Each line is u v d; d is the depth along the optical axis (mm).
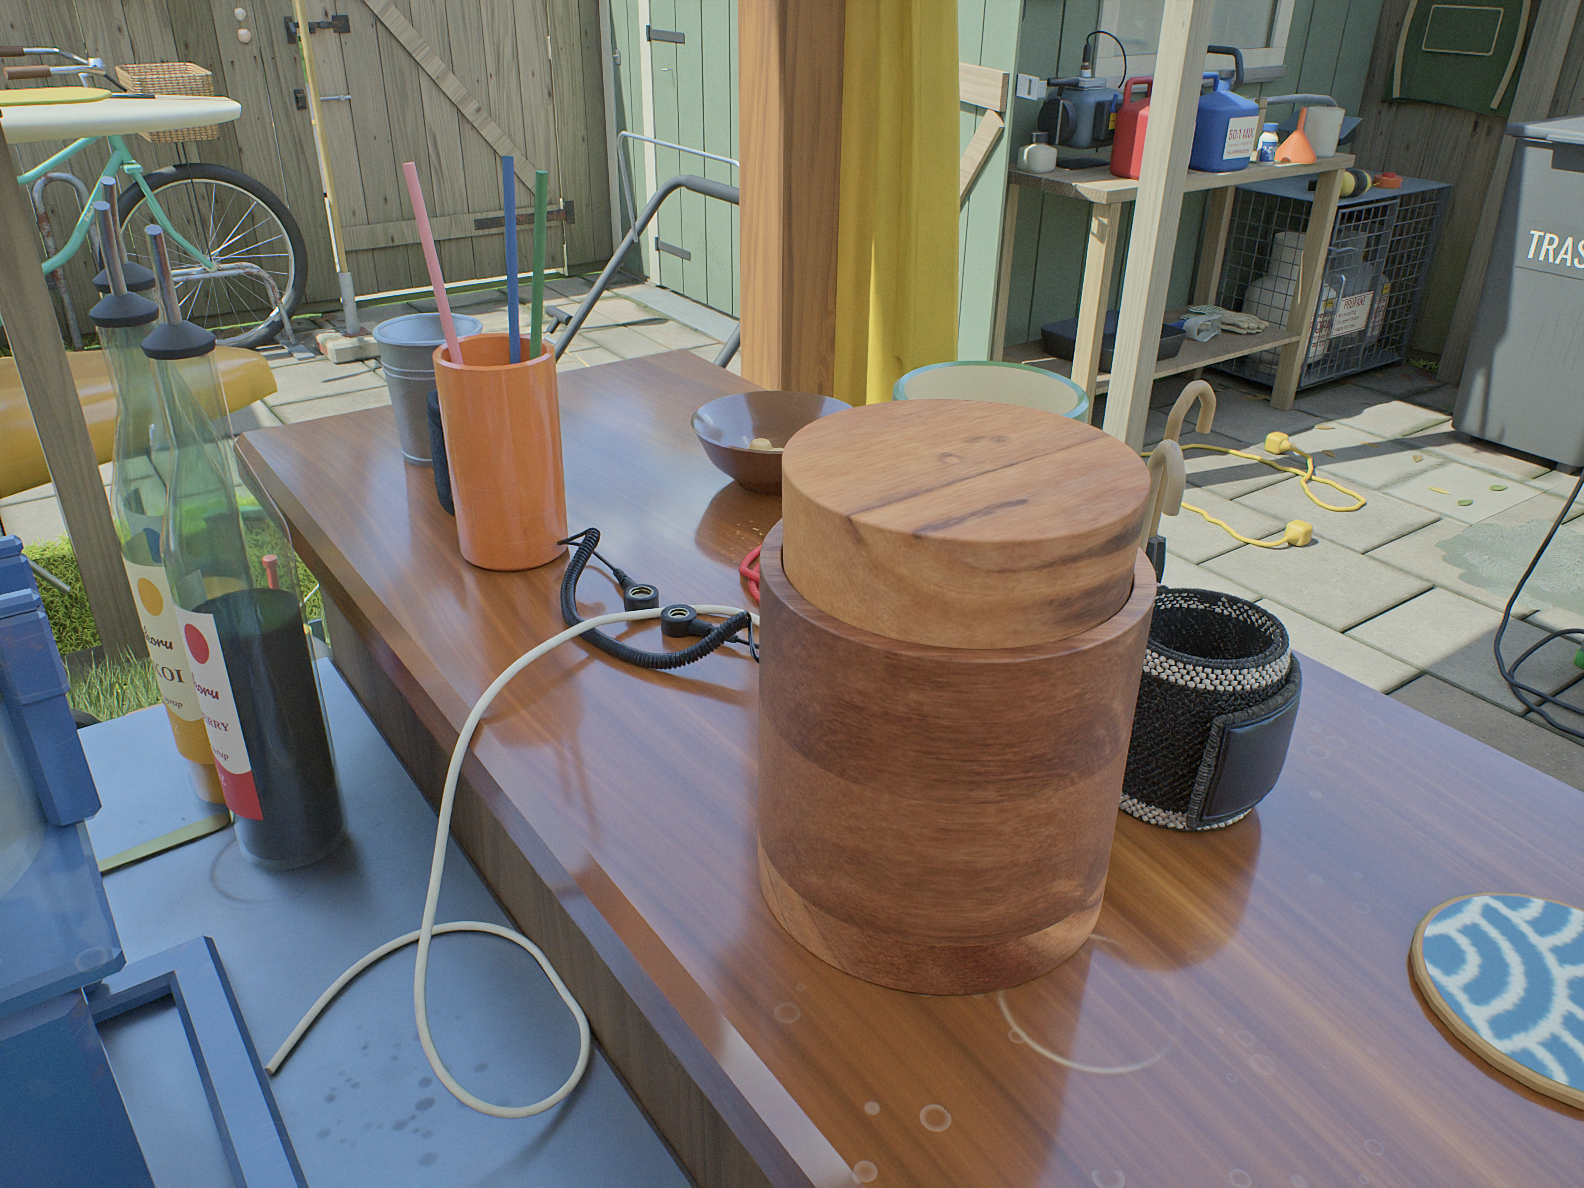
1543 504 3326
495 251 5138
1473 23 3911
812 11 1315
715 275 4772
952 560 327
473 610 615
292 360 4296
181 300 4509
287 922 654
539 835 475
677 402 893
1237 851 460
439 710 552
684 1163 534
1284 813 480
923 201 1385
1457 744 523
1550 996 391
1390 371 4346
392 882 683
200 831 715
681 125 4680
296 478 761
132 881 681
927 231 1398
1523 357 3491
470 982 618
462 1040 586
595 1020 589
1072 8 3347
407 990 613
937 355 1445
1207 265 4051
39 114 2184
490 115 4909
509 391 603
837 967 404
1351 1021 388
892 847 370
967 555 326
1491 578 2928
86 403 2430
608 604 623
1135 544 356
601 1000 571
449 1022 595
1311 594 2847
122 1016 596
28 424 2346
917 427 397
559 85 5013
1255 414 3931
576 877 452
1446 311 4279
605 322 4767
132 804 740
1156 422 3853
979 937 383
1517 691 2468
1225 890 441
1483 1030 379
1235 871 450
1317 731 530
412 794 752
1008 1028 383
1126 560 352
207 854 701
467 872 691
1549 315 3399
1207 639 495
